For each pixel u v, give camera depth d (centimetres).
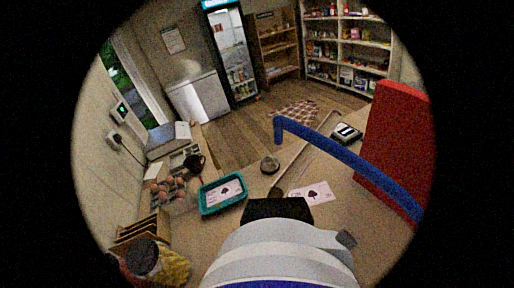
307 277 5.6
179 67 282.9
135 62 181.6
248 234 9.3
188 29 254.8
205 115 294.2
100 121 76.9
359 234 39.0
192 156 88.0
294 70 357.1
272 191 19.3
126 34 177.0
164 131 116.0
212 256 43.9
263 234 8.8
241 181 61.0
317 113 244.2
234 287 5.4
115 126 90.7
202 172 88.9
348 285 5.7
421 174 29.0
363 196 46.2
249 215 13.8
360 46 229.7
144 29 226.5
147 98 202.4
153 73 262.6
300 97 295.1
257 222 10.2
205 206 56.9
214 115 301.3
